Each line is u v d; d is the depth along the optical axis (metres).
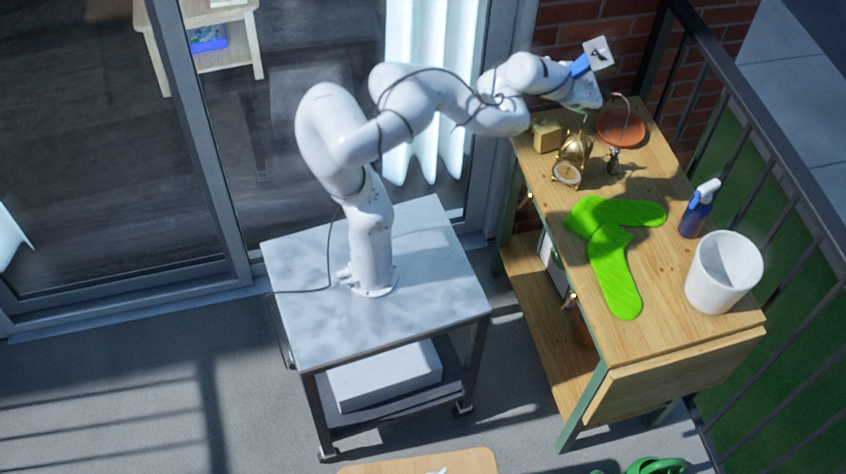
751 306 1.707
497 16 1.901
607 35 1.999
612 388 1.667
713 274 1.748
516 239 2.462
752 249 1.636
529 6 1.852
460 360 2.418
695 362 1.700
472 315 1.723
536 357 2.435
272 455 2.200
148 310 2.461
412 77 1.273
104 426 2.213
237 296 2.515
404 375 2.035
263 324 2.460
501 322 2.506
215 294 2.510
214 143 1.996
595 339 1.764
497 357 2.430
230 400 2.296
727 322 1.680
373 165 1.611
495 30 1.940
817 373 1.586
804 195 1.503
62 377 2.299
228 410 2.276
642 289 1.724
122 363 2.344
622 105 2.074
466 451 1.788
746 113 1.649
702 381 1.853
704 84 2.293
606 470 2.217
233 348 2.402
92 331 2.405
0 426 2.180
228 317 2.468
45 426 2.195
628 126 2.021
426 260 1.805
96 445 2.174
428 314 1.720
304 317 1.700
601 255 1.763
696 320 1.680
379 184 1.552
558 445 2.208
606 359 1.627
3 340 2.360
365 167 1.447
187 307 2.480
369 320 1.704
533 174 1.911
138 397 2.279
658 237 1.813
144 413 2.250
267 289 2.536
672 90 2.282
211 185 2.070
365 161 1.267
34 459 2.128
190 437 2.215
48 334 2.384
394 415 2.086
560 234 1.806
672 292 1.722
